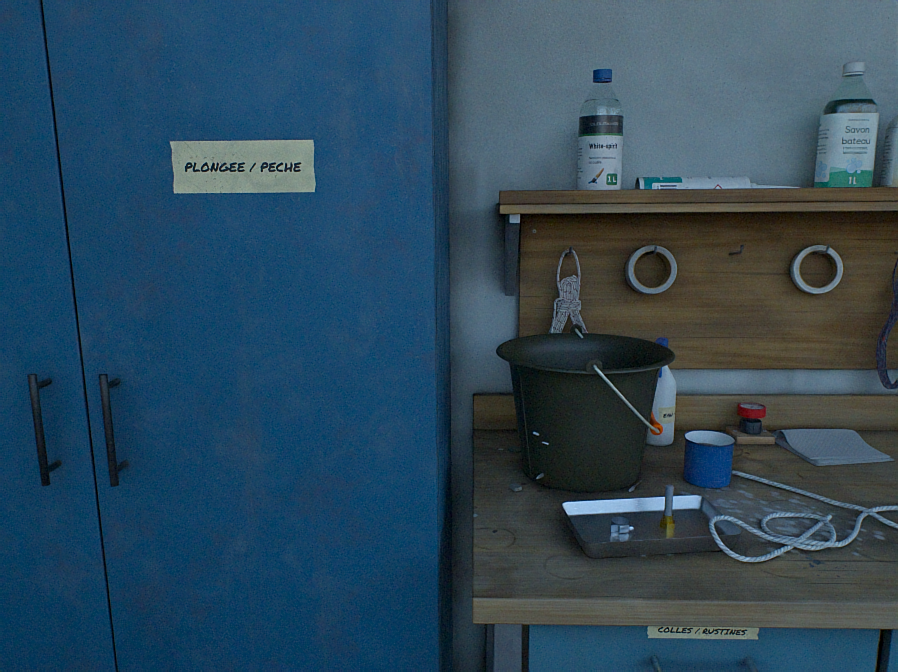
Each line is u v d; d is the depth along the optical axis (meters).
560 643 0.990
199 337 1.046
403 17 0.949
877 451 1.445
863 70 1.352
